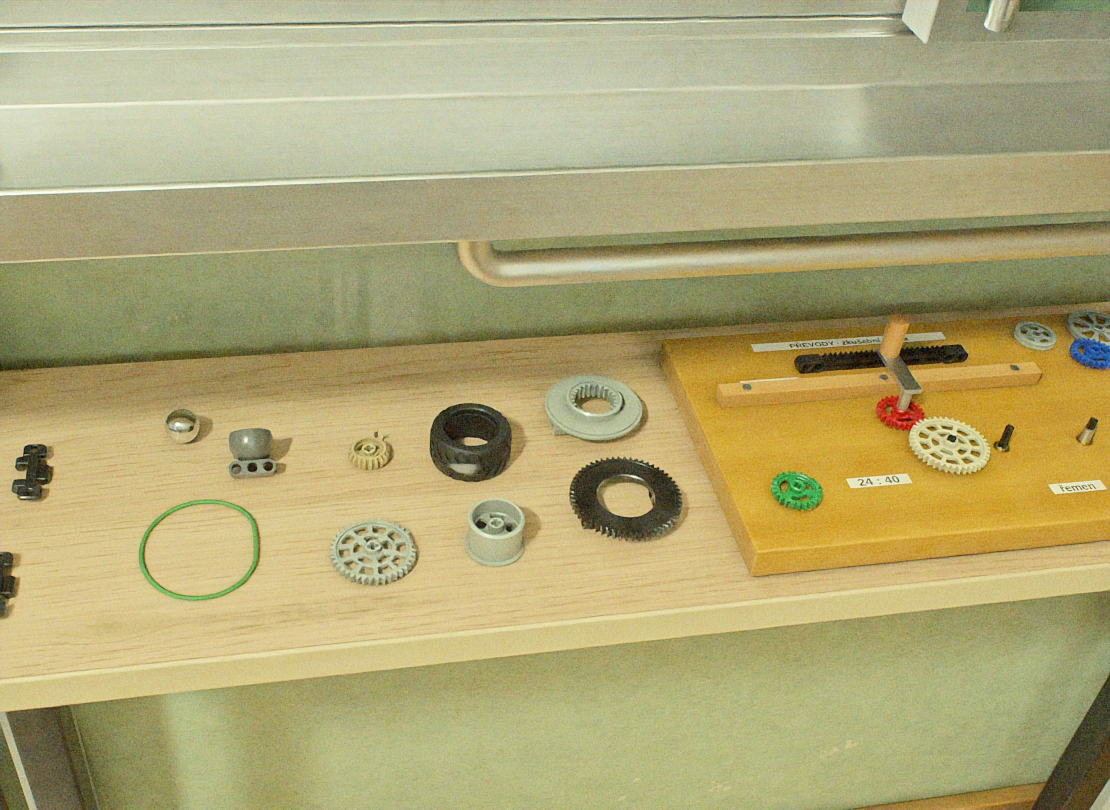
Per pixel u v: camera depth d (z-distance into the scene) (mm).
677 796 1178
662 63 567
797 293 808
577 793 1142
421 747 1051
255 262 717
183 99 536
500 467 664
